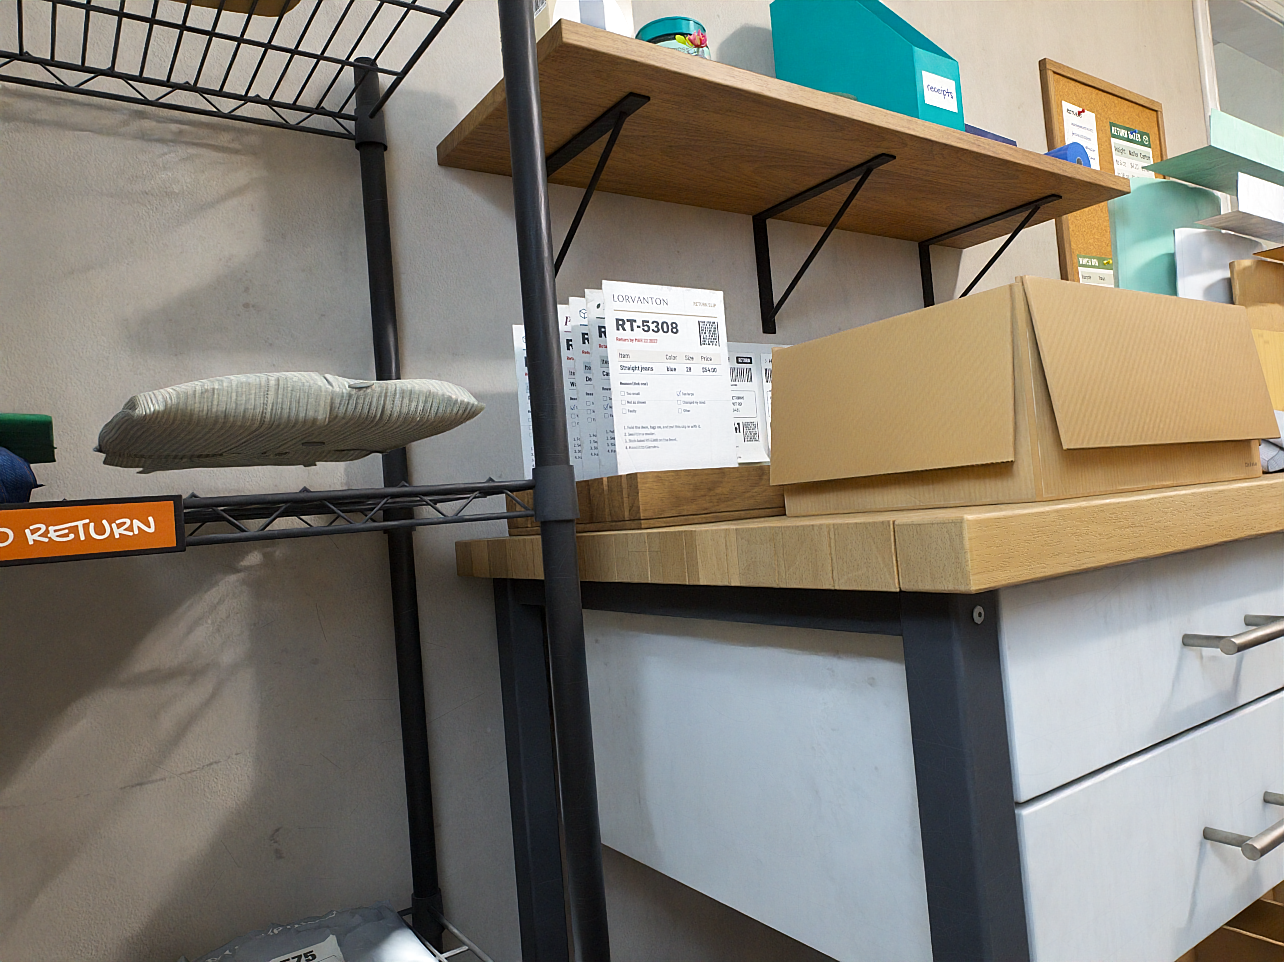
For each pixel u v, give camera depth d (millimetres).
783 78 1243
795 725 622
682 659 728
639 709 784
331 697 875
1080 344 577
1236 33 2455
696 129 947
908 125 1007
